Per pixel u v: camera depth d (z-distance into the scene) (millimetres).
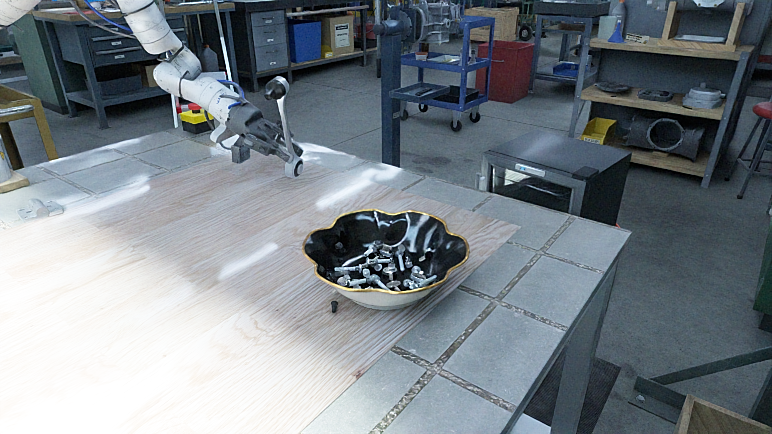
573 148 2063
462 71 3877
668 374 1574
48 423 562
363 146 3838
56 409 580
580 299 770
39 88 4718
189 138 1464
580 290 791
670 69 3434
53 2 4582
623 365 1770
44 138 1790
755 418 1393
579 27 5313
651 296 2131
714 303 2087
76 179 1192
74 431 553
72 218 1007
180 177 1196
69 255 881
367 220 870
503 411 580
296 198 1090
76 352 664
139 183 1170
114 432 552
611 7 3517
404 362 650
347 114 4628
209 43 5608
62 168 1255
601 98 3320
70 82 4593
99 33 4032
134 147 1394
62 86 4436
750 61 3098
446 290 787
